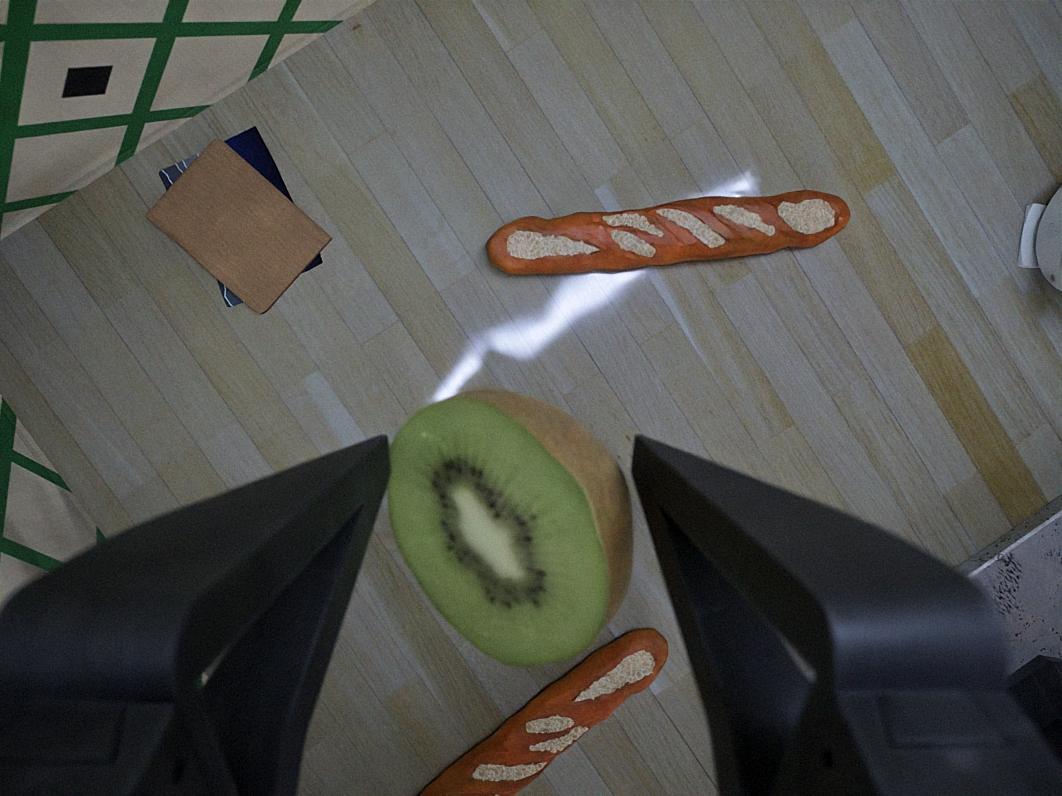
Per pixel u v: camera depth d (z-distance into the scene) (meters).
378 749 0.467
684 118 0.463
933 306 0.481
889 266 0.478
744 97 0.466
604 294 0.465
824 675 0.073
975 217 0.480
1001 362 0.486
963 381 0.485
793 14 0.465
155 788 0.065
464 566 0.142
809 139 0.470
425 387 0.459
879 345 0.479
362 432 0.458
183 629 0.069
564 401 0.466
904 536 0.487
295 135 0.446
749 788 0.097
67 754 0.063
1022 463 0.490
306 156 0.447
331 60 0.446
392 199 0.452
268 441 0.454
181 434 0.450
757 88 0.466
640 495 0.142
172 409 0.449
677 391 0.471
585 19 0.456
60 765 0.063
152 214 0.439
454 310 0.458
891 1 0.470
